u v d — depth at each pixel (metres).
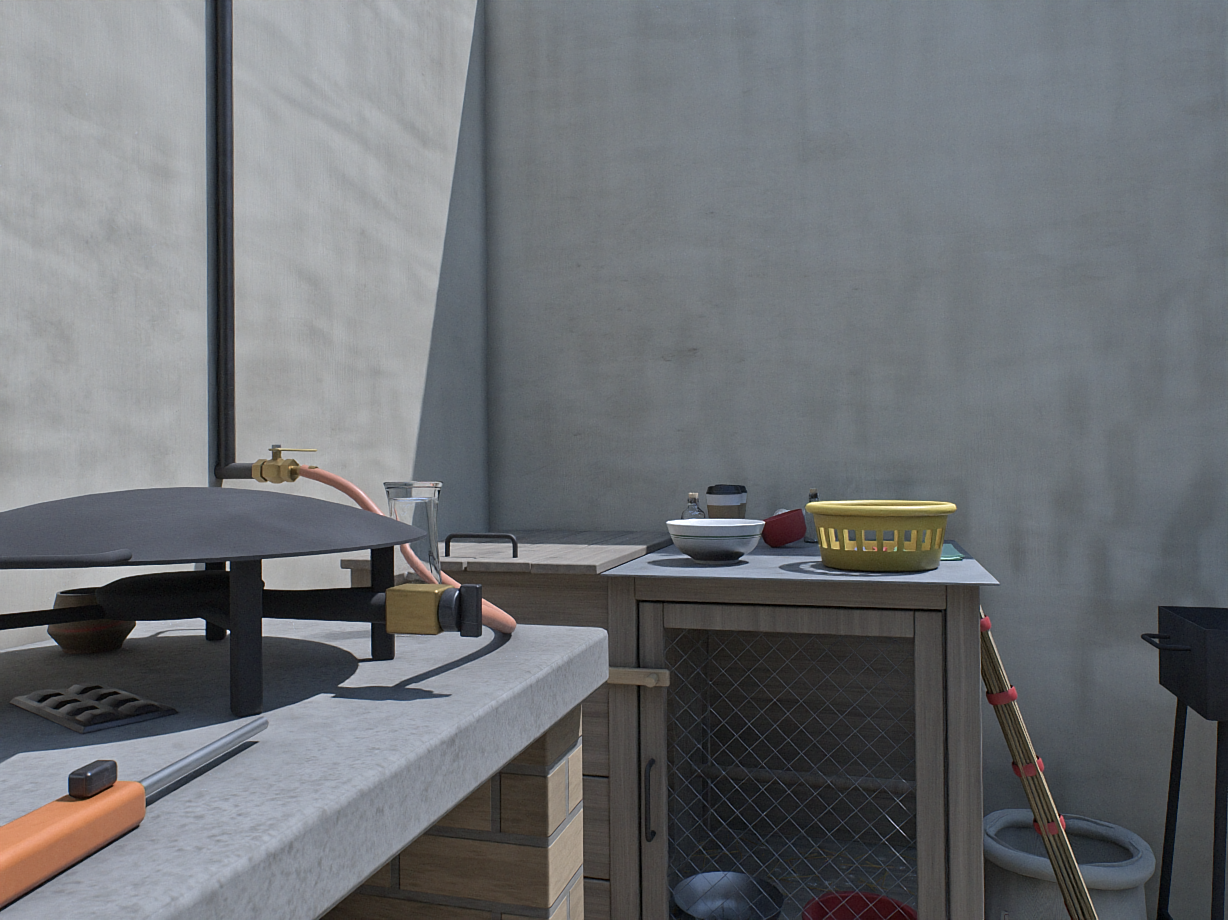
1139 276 1.700
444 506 1.844
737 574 1.247
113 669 0.802
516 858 0.895
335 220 1.480
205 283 1.190
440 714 0.646
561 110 2.013
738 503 1.702
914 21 1.811
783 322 1.878
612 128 1.981
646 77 1.960
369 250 1.580
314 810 0.472
